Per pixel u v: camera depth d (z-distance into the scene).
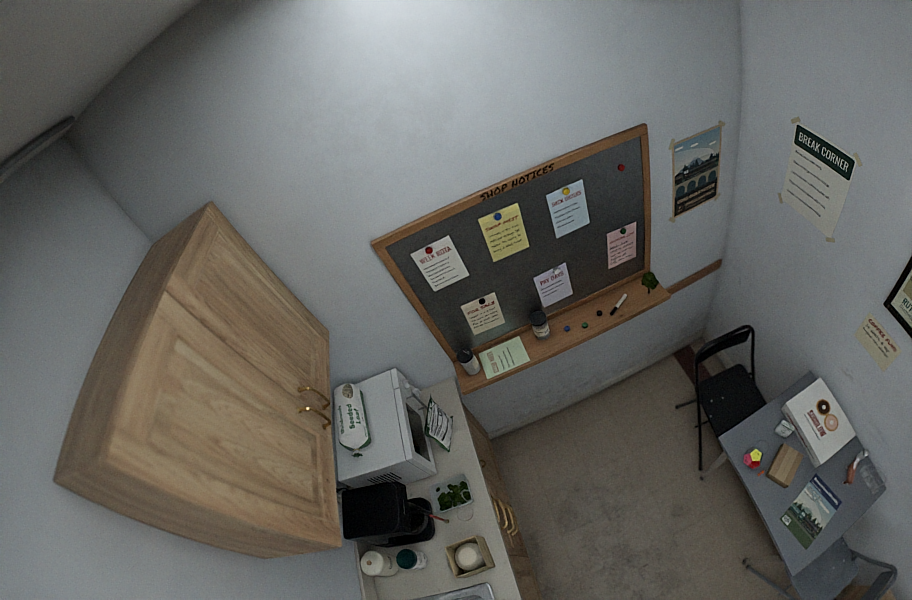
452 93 0.990
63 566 0.321
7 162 0.387
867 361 0.894
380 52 0.867
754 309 1.672
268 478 0.755
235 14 0.690
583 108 1.100
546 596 1.679
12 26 0.138
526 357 1.656
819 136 0.854
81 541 0.398
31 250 0.533
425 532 1.360
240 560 0.796
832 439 0.994
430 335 1.643
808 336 1.267
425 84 0.955
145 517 0.552
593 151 1.192
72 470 0.401
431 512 1.362
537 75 1.000
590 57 0.985
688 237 1.641
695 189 1.441
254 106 0.867
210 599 0.618
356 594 1.160
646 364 2.384
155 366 0.584
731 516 1.553
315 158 1.019
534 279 1.544
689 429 2.016
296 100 0.893
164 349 0.626
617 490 1.964
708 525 1.586
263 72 0.815
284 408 0.956
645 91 1.092
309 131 0.961
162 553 0.581
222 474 0.633
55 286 0.593
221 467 0.638
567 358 2.057
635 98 1.105
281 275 1.252
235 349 0.862
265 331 1.035
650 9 0.892
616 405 2.331
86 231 0.739
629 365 2.343
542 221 1.355
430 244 1.307
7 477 0.301
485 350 1.763
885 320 0.770
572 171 1.238
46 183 0.606
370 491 1.271
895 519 0.645
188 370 0.672
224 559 0.747
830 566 0.826
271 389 0.939
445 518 1.413
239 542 0.722
